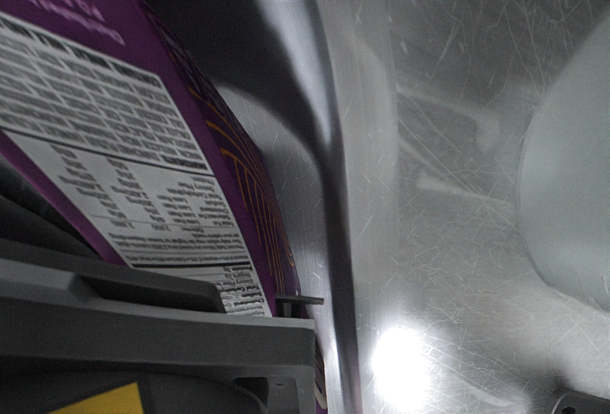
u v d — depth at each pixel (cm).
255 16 15.1
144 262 13.5
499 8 10.8
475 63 11.1
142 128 12.2
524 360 19.7
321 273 29.8
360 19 9.5
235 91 22.0
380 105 10.4
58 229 21.1
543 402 22.4
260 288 15.8
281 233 20.7
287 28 13.5
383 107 10.5
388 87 10.3
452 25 10.4
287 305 12.8
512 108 12.2
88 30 11.3
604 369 23.5
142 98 11.9
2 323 7.3
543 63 12.0
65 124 11.7
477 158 12.6
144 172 12.5
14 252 7.7
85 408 7.2
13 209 19.9
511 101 12.1
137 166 12.4
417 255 13.8
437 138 11.7
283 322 10.4
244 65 19.6
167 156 12.6
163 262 13.7
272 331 10.0
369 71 10.0
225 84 21.7
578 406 22.7
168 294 8.8
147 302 8.9
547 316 18.7
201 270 14.4
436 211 13.1
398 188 11.9
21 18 11.0
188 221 13.5
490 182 13.4
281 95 20.5
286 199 25.6
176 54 12.3
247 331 9.5
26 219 20.0
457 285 15.4
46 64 11.3
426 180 12.3
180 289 8.8
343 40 9.5
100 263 8.3
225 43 18.5
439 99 11.1
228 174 13.4
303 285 29.7
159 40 11.8
